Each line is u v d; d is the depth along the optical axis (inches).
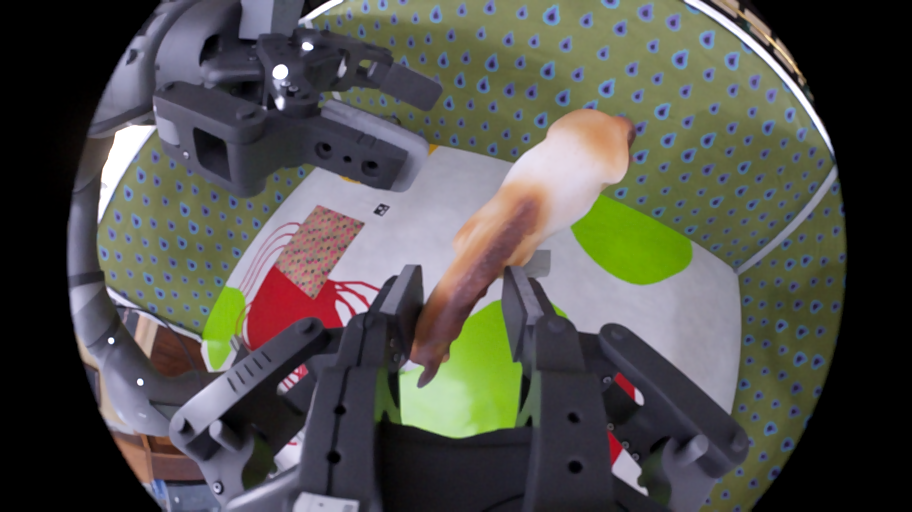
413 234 24.76
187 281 17.36
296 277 23.51
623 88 13.49
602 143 3.53
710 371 12.18
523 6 11.30
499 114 23.64
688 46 5.81
